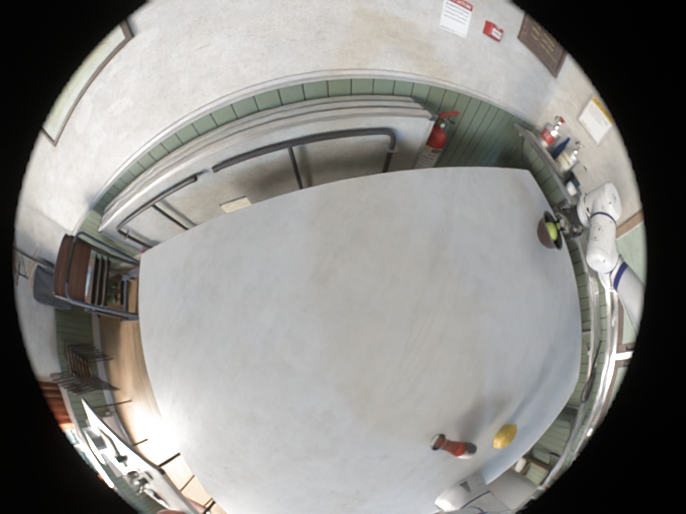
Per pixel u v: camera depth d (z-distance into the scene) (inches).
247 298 15.51
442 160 40.29
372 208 17.57
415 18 6.90
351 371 13.29
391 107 19.72
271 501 7.27
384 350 13.67
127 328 42.50
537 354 10.92
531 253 15.05
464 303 14.26
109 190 18.57
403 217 17.15
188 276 16.45
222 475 8.52
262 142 21.00
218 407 12.18
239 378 13.27
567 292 12.29
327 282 15.63
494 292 14.24
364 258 16.10
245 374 13.40
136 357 38.87
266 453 10.53
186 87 12.53
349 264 16.01
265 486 8.49
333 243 16.66
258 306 15.26
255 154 21.08
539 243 15.35
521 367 10.99
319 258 16.30
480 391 11.21
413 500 6.34
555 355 9.84
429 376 12.57
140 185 18.74
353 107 19.52
